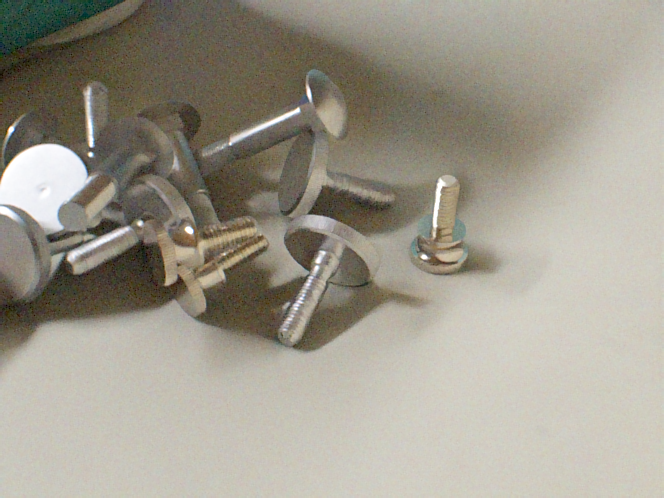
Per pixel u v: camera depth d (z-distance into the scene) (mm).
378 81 495
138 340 359
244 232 361
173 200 369
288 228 375
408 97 488
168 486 316
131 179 372
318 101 394
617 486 333
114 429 330
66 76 472
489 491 327
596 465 339
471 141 466
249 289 383
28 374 343
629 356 377
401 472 329
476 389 358
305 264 385
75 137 440
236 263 372
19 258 354
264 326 370
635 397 362
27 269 354
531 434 346
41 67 476
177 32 510
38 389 339
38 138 404
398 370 361
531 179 450
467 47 527
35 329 358
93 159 403
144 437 329
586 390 363
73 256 357
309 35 520
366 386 354
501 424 347
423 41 527
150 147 390
